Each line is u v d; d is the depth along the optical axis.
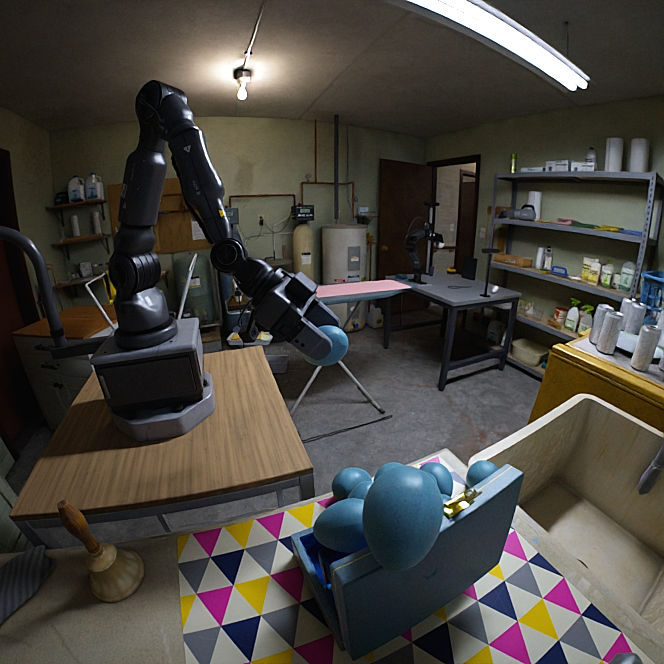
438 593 0.226
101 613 0.235
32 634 0.185
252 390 0.699
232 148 2.802
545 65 0.957
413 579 0.199
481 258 3.195
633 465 0.598
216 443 0.523
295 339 0.404
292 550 0.362
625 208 1.687
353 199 3.203
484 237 3.092
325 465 1.628
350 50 1.505
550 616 0.239
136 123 2.324
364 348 3.111
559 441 0.744
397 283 1.989
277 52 1.502
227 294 3.009
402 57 1.562
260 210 3.152
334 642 0.246
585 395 0.749
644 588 0.429
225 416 0.601
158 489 0.407
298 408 2.146
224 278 2.953
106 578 0.256
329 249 3.216
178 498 0.401
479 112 2.412
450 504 0.220
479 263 3.235
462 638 0.238
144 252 0.494
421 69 1.707
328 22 1.202
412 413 2.077
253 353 0.888
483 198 2.993
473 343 3.153
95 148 2.240
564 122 1.940
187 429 0.542
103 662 0.185
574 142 1.919
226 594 0.293
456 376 2.544
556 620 0.232
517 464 0.649
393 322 3.836
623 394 0.708
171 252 2.902
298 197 3.266
